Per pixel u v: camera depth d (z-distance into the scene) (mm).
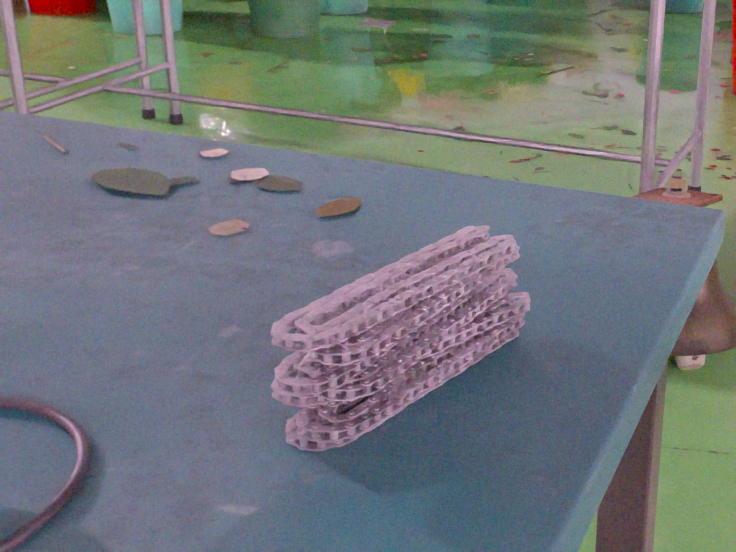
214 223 746
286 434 514
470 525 458
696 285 724
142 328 603
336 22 5150
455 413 539
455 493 478
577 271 703
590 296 670
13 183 796
